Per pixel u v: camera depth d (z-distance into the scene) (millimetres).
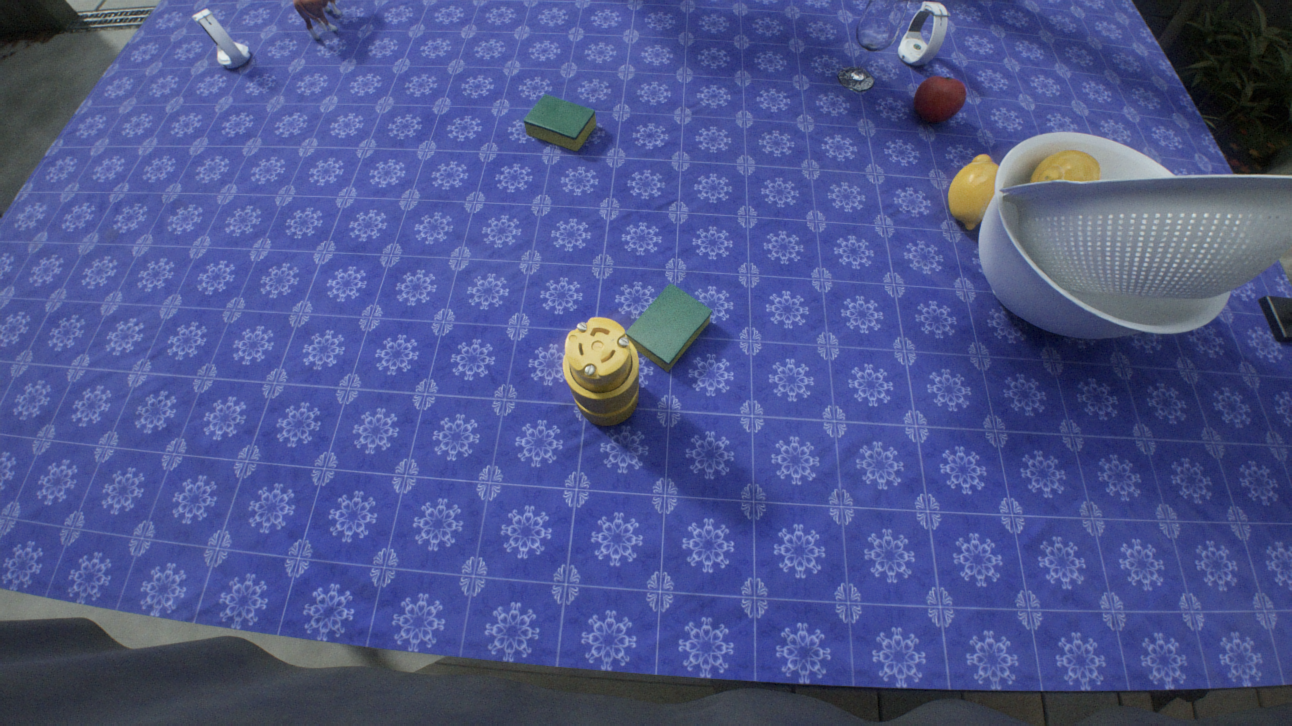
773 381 497
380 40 711
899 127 640
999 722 323
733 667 397
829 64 689
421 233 568
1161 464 463
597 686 550
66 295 536
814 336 517
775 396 491
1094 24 746
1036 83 682
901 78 680
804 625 410
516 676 566
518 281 543
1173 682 387
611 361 370
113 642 393
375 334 516
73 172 614
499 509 447
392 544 434
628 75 676
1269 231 315
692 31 716
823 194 593
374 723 272
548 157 615
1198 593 415
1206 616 407
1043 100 668
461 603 415
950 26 731
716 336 517
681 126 637
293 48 707
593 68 682
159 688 288
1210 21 1684
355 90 667
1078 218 381
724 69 682
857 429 478
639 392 492
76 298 535
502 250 559
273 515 442
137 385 492
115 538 431
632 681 592
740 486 456
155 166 615
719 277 545
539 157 615
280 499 448
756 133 633
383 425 477
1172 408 486
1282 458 464
